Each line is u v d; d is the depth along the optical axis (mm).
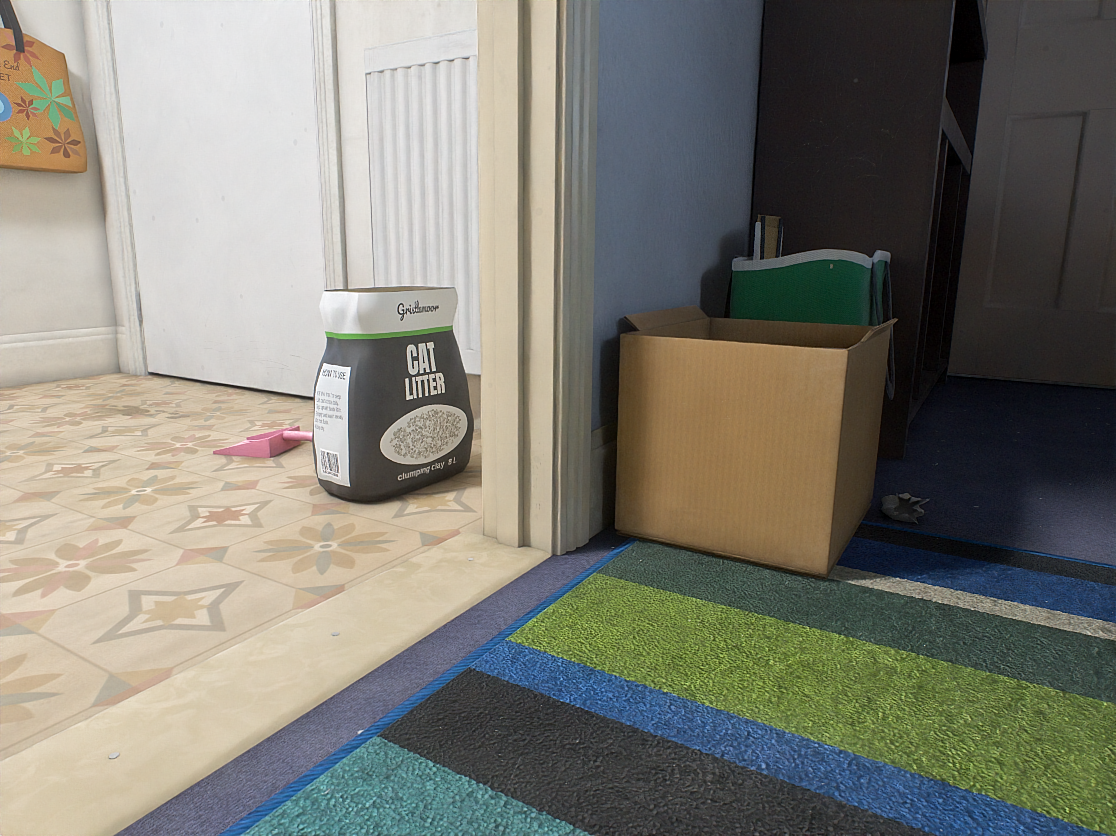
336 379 1052
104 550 903
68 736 549
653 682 627
